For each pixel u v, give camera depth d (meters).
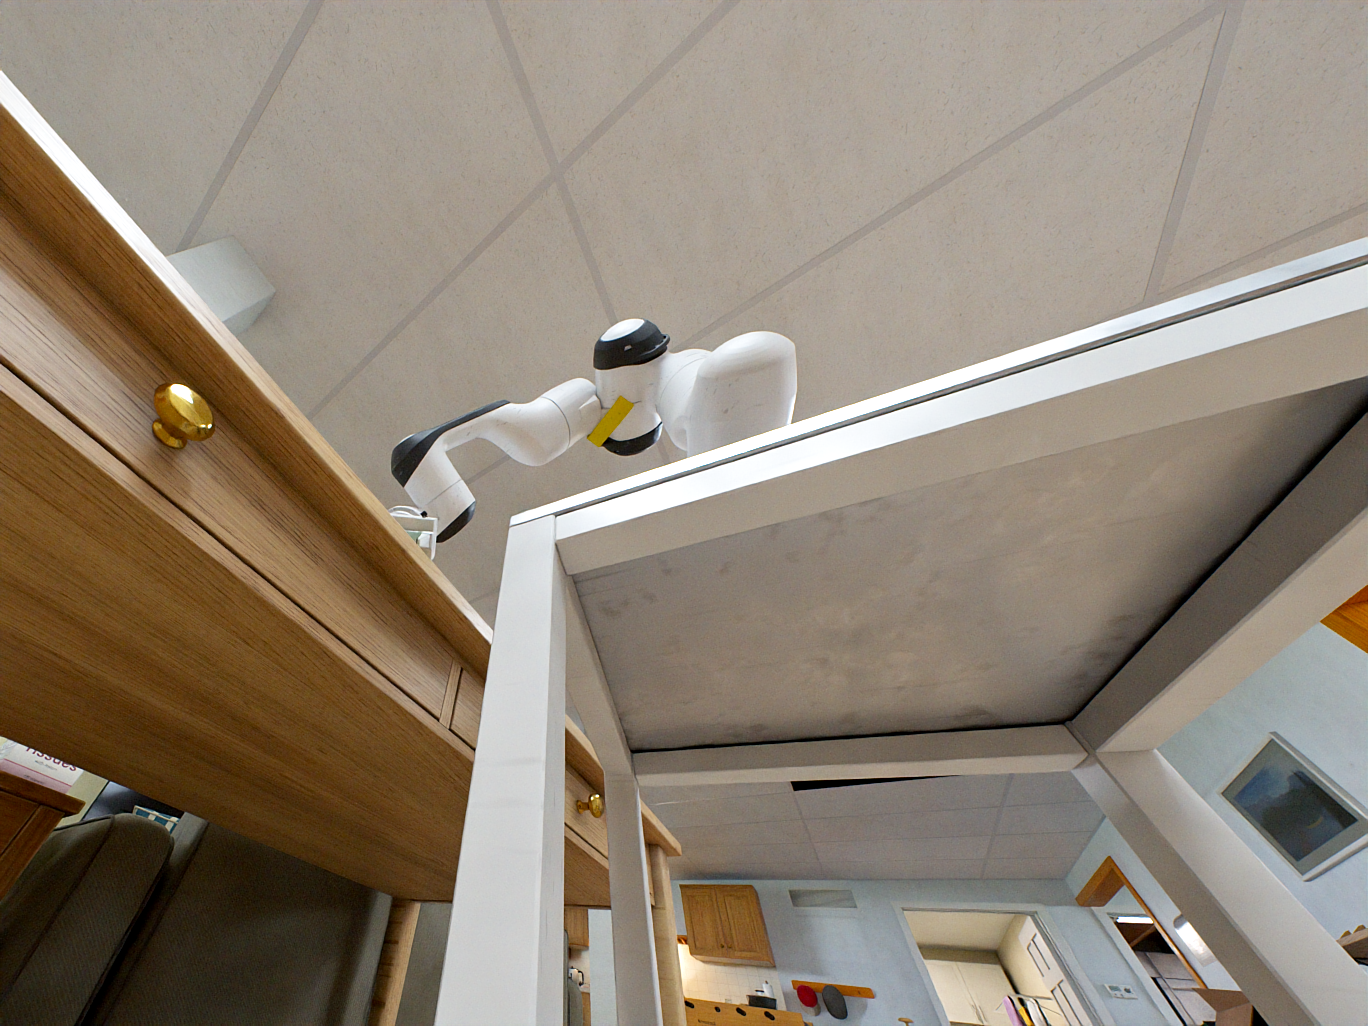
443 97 1.165
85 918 0.737
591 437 0.853
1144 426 0.197
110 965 0.756
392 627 0.406
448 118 1.191
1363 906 1.800
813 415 1.579
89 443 0.244
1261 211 1.093
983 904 4.238
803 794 3.638
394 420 1.835
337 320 1.593
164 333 0.285
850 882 4.893
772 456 0.252
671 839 0.828
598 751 0.494
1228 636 0.267
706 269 1.335
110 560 0.303
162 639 0.369
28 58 1.231
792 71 1.050
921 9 0.965
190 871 0.883
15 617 0.380
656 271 1.356
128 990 0.760
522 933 0.152
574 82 1.113
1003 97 1.031
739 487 0.247
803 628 0.355
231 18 1.123
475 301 1.486
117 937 0.768
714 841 4.698
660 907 0.768
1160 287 1.215
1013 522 0.267
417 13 1.072
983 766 0.402
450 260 1.415
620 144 1.177
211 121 1.267
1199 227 1.127
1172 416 0.192
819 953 4.717
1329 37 0.916
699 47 1.045
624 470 1.839
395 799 0.572
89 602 0.345
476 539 2.226
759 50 1.035
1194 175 1.069
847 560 0.304
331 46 1.131
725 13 1.005
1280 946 0.275
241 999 0.875
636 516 0.272
